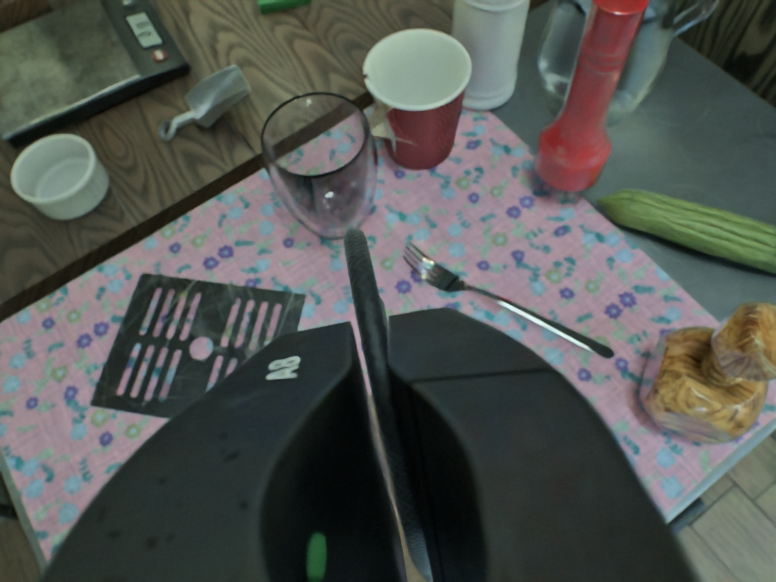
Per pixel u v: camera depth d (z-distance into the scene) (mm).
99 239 613
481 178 569
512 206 553
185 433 85
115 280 544
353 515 99
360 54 706
